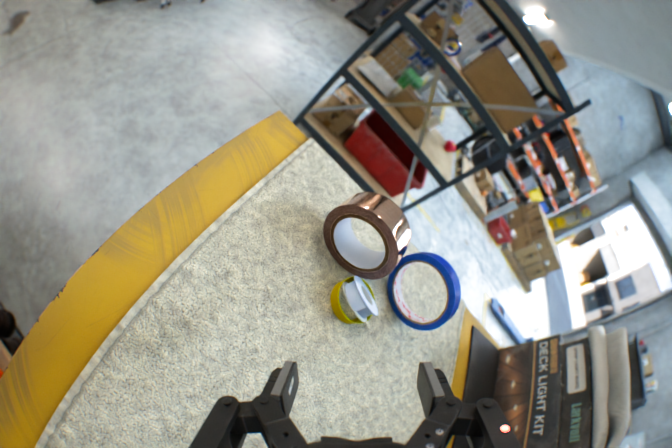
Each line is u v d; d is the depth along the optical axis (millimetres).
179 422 139
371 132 1513
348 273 319
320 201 337
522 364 428
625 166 4433
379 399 266
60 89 693
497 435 77
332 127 1631
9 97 445
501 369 459
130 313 154
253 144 309
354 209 266
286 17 2343
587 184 5321
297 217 304
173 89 1185
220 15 1680
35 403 62
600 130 4380
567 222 5437
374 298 307
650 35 641
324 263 302
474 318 485
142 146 978
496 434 78
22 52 475
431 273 431
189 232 219
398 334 329
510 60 4494
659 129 3304
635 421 1413
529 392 364
